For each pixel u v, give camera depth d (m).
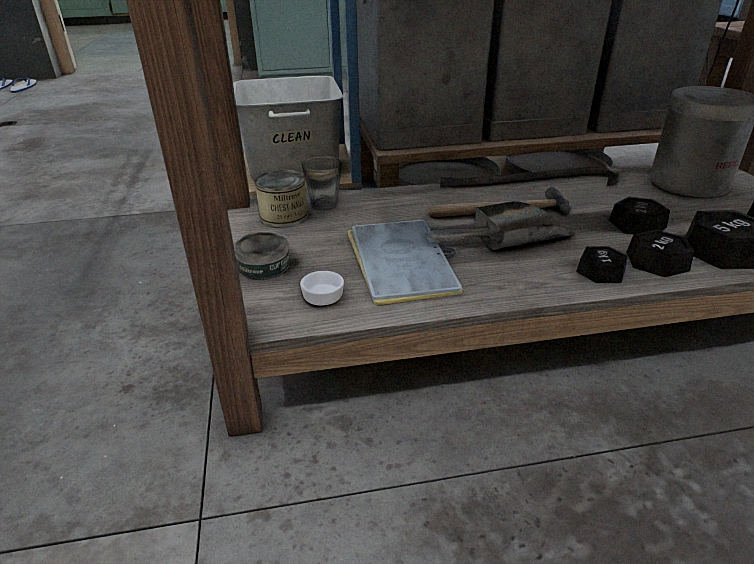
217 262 0.709
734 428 0.883
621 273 0.910
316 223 1.125
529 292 0.900
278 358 0.823
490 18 1.238
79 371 1.022
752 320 1.123
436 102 1.318
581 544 0.720
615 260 0.921
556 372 1.000
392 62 1.249
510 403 0.936
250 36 3.218
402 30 1.217
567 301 0.877
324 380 0.991
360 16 1.405
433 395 0.955
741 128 1.121
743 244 0.927
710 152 1.149
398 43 1.230
